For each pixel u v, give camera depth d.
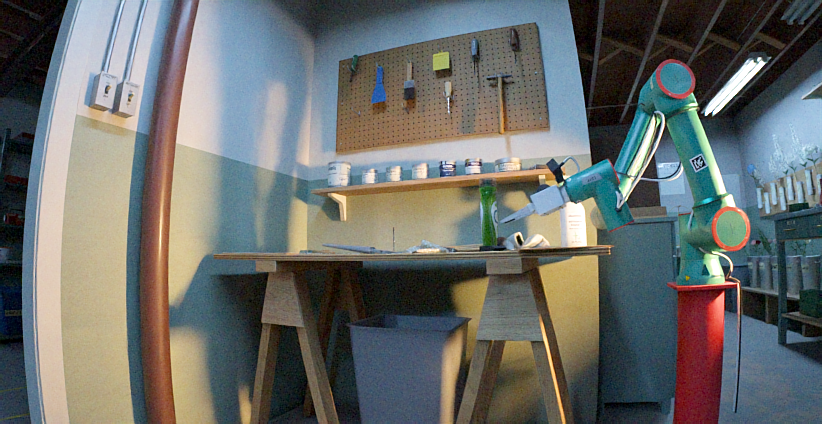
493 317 1.021
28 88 2.525
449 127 1.700
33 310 0.744
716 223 0.851
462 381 1.339
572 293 1.461
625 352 1.499
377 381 1.246
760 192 3.165
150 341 0.988
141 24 1.058
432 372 1.180
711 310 0.934
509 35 1.645
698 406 0.910
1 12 1.741
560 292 1.478
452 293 1.636
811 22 1.854
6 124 2.358
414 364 1.203
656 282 1.488
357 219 1.839
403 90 1.804
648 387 1.441
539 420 1.439
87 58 0.898
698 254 0.981
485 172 1.644
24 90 2.492
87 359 0.866
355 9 1.998
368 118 1.854
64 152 0.846
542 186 1.072
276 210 1.730
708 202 0.873
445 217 1.685
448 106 1.670
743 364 1.804
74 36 0.851
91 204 0.932
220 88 1.429
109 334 0.945
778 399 1.261
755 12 2.040
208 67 1.368
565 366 1.433
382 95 1.783
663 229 1.502
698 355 0.935
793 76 2.397
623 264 1.549
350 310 1.592
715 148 3.763
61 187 0.838
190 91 1.289
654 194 1.656
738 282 0.949
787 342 2.019
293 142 1.871
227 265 1.431
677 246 3.427
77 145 0.892
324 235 1.896
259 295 1.584
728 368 1.795
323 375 1.248
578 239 1.351
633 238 1.546
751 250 3.467
